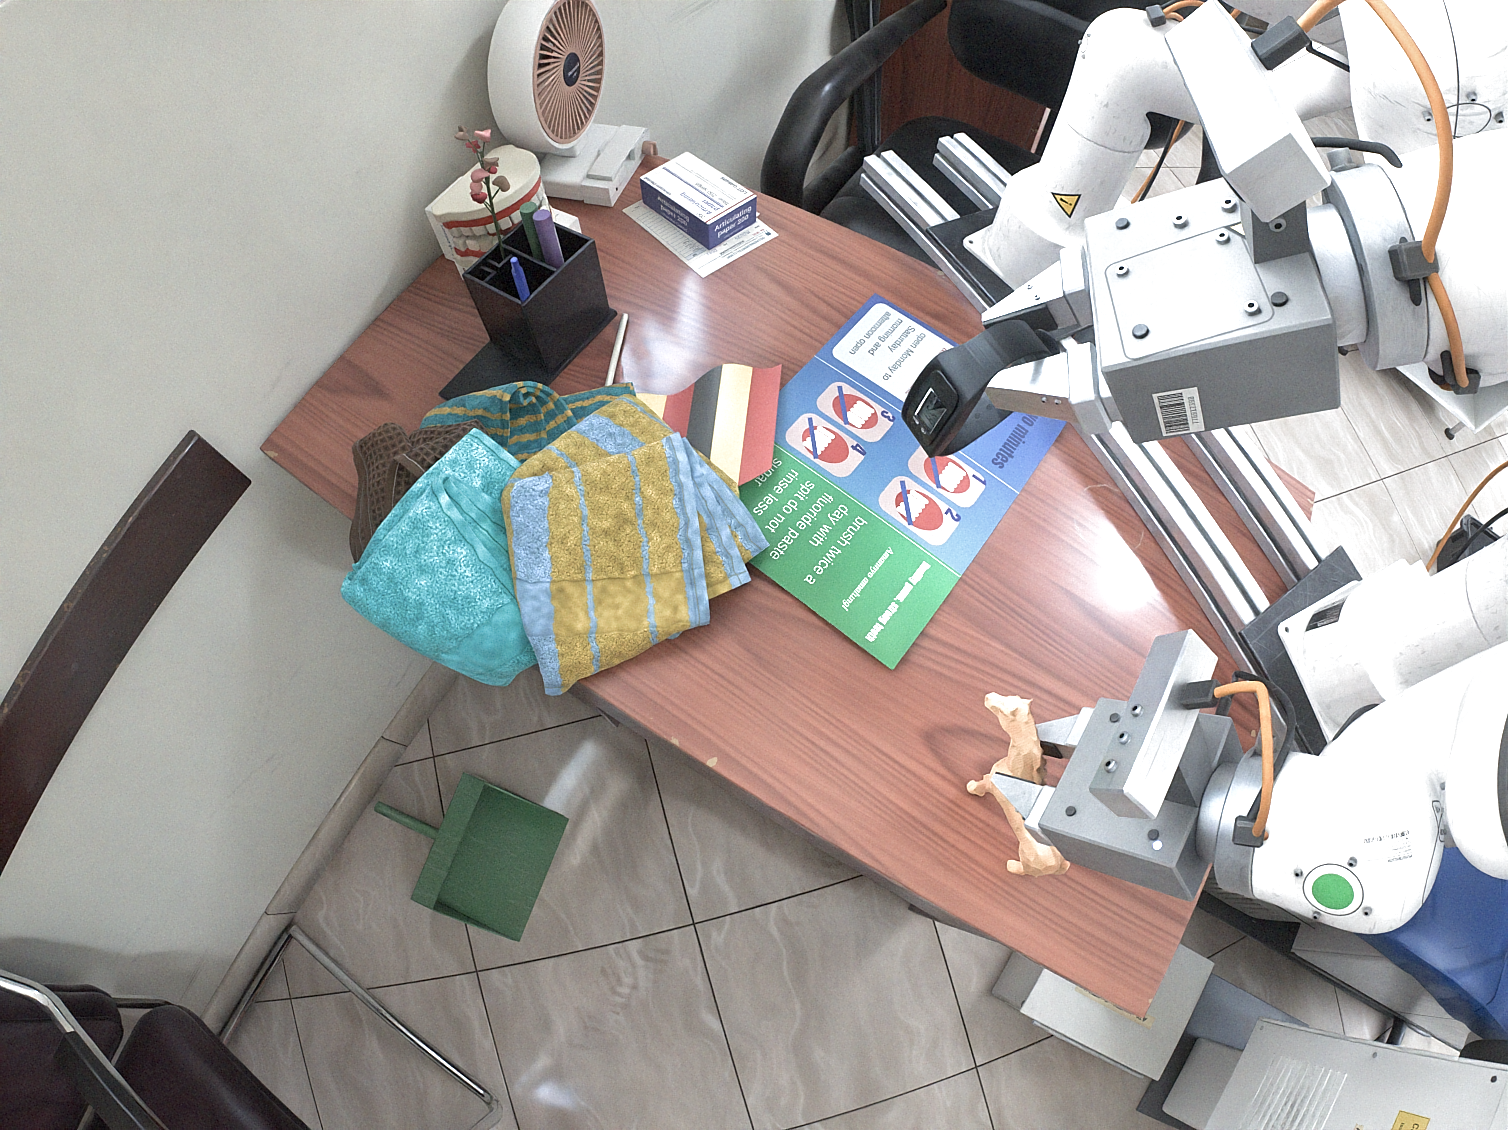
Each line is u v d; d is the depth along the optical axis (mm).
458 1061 1070
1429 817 213
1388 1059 530
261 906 1053
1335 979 951
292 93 467
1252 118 140
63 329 402
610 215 739
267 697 857
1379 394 1560
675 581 551
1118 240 247
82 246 382
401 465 554
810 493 608
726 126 1105
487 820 1223
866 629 560
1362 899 223
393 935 1149
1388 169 159
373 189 609
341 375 670
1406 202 153
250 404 621
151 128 378
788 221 730
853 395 645
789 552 585
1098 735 380
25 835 541
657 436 591
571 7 584
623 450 580
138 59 334
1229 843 280
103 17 290
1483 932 618
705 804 1235
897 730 538
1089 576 580
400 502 536
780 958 1138
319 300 631
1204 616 565
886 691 549
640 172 766
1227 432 594
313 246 587
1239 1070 764
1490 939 613
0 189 298
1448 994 632
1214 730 327
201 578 666
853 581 576
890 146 1094
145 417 515
